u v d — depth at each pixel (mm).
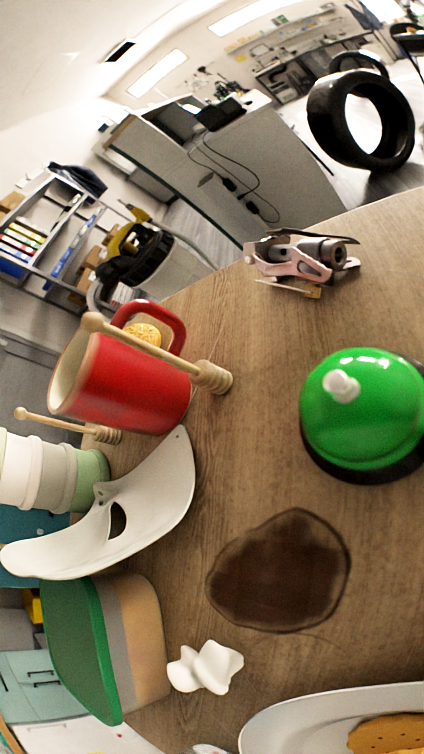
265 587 114
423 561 73
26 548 158
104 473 251
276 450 149
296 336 170
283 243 182
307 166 841
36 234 1627
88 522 203
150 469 213
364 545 95
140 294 2440
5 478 179
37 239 1586
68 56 925
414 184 851
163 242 869
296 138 719
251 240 1312
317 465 123
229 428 179
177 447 203
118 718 54
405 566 77
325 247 138
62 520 1240
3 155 1575
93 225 1975
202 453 186
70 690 84
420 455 89
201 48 1923
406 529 86
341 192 1179
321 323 160
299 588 102
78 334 198
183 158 864
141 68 2328
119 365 168
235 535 142
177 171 931
